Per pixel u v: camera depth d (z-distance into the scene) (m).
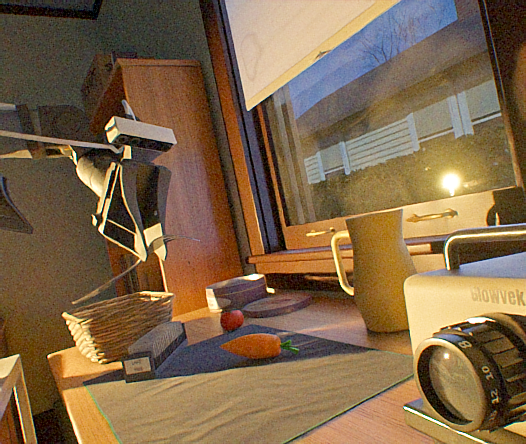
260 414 0.517
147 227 0.573
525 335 0.259
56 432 2.423
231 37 1.429
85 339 0.942
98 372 0.870
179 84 1.516
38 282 2.475
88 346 0.948
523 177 0.671
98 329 0.914
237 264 1.553
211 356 0.810
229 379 0.663
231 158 1.492
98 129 2.064
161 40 1.913
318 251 1.135
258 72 1.317
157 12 1.896
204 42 1.561
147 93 1.454
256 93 1.347
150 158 0.645
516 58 0.650
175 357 0.855
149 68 1.467
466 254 0.783
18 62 2.548
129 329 0.948
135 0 2.112
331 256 1.088
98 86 1.808
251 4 1.286
